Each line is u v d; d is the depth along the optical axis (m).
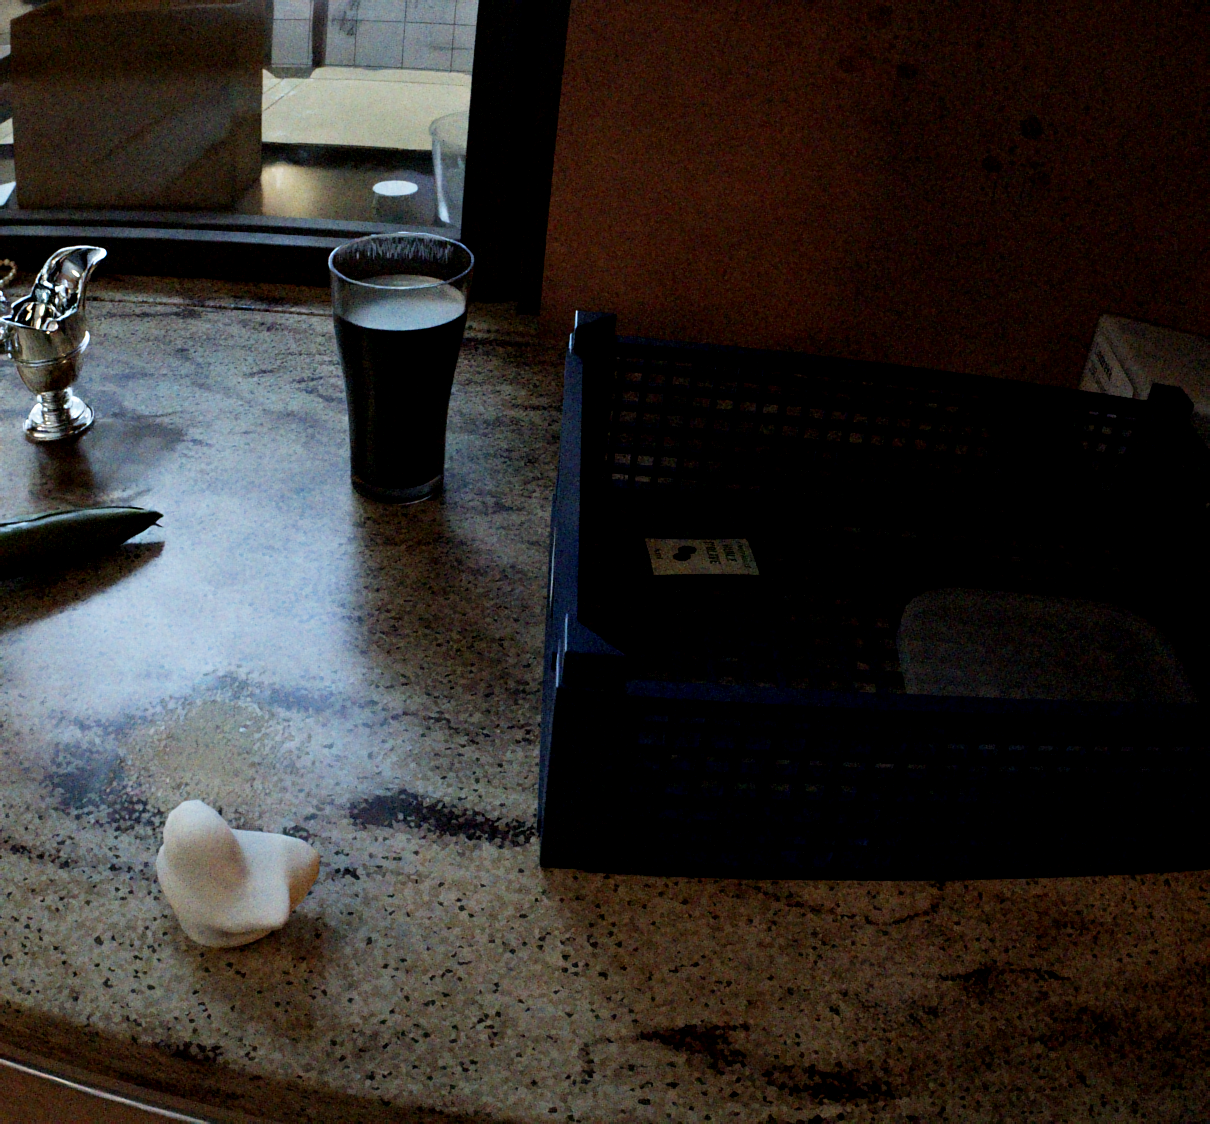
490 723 0.583
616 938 0.487
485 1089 0.419
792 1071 0.440
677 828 0.539
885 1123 0.421
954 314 0.893
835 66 0.782
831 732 0.467
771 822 0.499
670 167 0.840
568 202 0.861
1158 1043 0.454
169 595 0.629
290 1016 0.433
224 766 0.536
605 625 0.644
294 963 0.454
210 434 0.764
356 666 0.604
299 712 0.572
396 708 0.583
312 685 0.588
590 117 0.819
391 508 0.718
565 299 0.910
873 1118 0.423
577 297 0.909
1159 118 0.774
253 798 0.522
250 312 0.915
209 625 0.614
